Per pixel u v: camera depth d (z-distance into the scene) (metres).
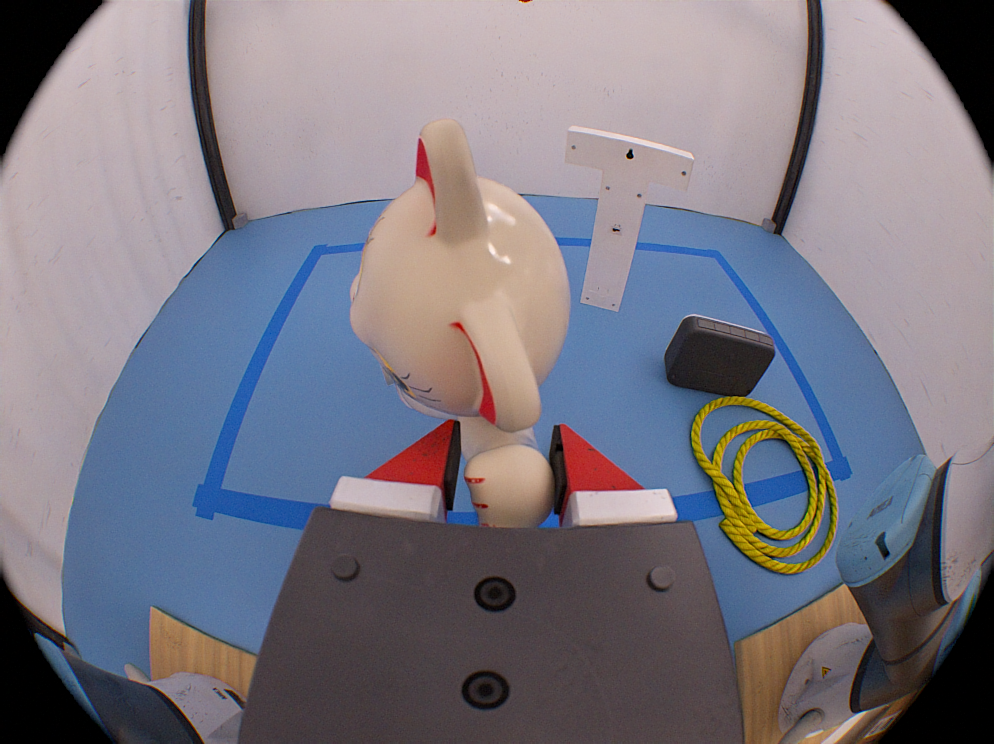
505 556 0.072
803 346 0.441
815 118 0.462
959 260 0.161
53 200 0.147
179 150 0.444
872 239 0.410
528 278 0.102
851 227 0.469
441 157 0.077
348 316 0.459
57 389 0.221
